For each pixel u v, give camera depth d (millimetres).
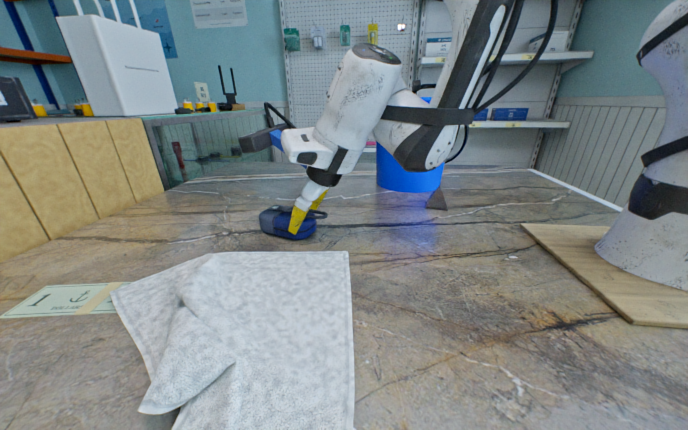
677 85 349
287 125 499
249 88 2027
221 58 1966
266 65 1939
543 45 339
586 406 239
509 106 1771
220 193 813
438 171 789
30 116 675
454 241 520
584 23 1502
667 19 353
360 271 432
